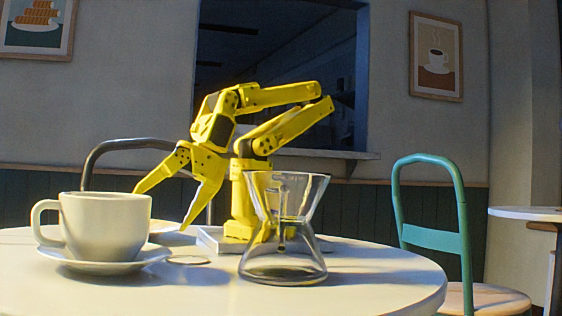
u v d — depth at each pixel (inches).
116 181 91.63
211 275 18.07
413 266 21.33
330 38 224.78
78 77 89.81
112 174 91.41
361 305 14.59
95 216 16.01
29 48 86.03
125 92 92.95
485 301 53.09
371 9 111.81
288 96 24.81
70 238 16.20
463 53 120.95
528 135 109.95
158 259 16.71
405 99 114.34
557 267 62.64
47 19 87.21
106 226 16.13
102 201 16.06
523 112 111.78
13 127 85.33
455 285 61.96
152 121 94.71
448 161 49.66
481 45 123.25
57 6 87.87
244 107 23.35
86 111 90.31
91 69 90.69
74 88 89.53
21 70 85.90
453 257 118.05
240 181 24.28
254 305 14.21
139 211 17.01
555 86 112.39
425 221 115.14
